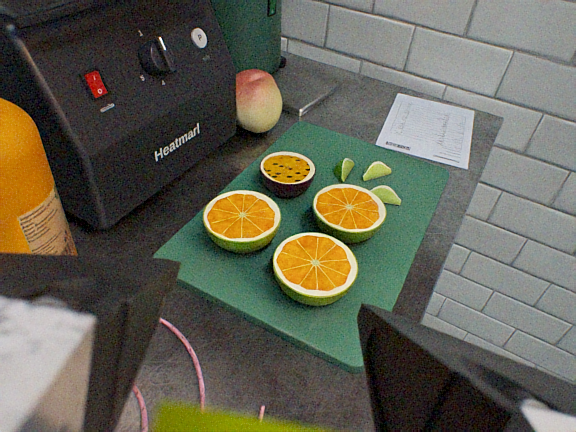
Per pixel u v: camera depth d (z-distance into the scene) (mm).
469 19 649
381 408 90
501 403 55
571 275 795
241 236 391
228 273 402
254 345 363
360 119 659
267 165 479
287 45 826
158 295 87
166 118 438
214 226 397
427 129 650
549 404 60
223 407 323
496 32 639
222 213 410
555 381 75
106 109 383
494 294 907
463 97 715
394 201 493
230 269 406
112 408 69
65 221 346
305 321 370
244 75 572
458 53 681
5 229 292
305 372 348
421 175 542
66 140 362
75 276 68
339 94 715
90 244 431
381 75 764
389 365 89
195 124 485
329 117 656
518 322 915
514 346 957
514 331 937
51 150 384
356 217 421
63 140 364
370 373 99
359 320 115
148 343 90
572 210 728
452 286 951
